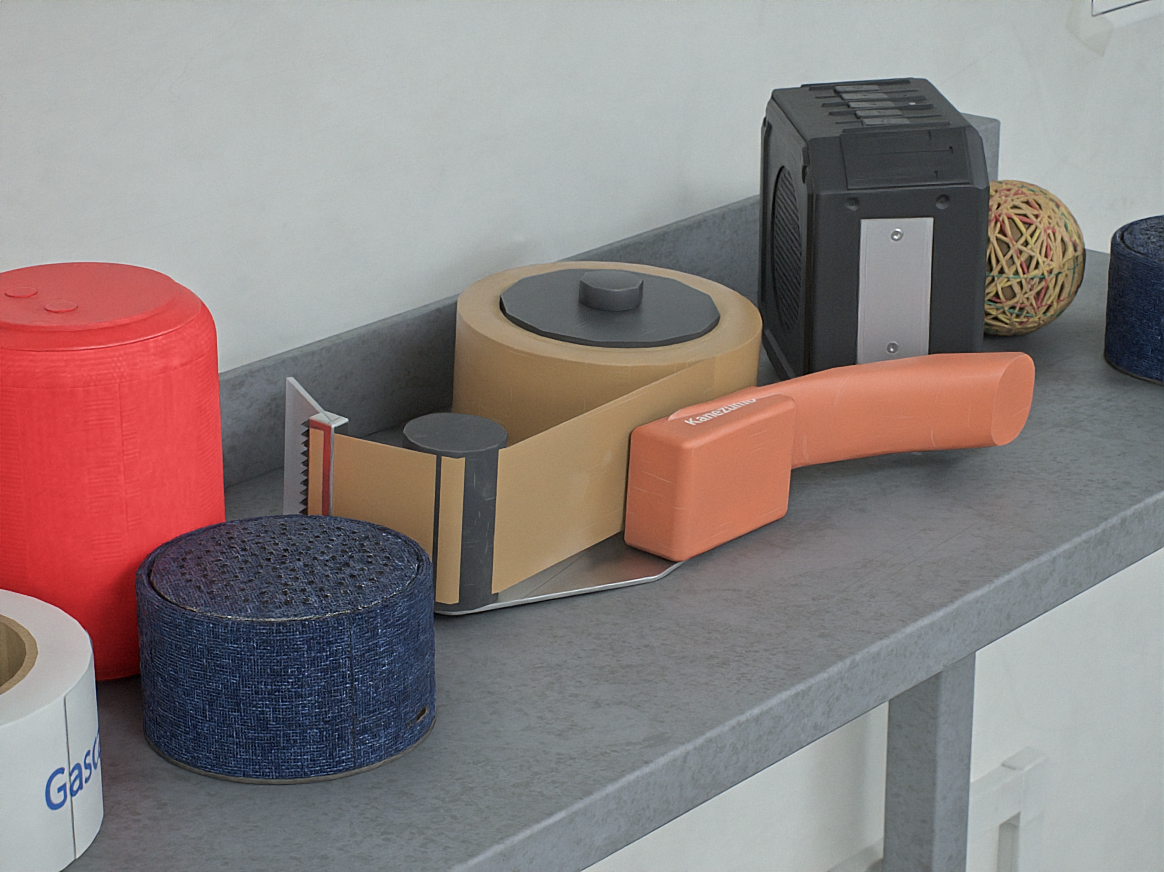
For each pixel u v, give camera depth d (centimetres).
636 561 97.0
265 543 85.8
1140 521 102.6
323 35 107.1
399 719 83.7
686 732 85.7
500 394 100.4
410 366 109.8
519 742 85.1
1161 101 154.1
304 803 81.6
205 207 104.6
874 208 105.2
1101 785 166.0
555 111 117.8
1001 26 141.0
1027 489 103.7
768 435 98.5
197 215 104.4
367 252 111.4
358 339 107.3
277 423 105.1
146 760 84.0
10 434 85.2
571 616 93.5
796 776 141.9
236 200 105.7
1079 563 99.9
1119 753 166.8
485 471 90.9
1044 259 116.2
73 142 99.4
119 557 86.7
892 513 101.6
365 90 109.4
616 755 84.3
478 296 103.8
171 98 102.3
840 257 105.7
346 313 111.3
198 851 79.0
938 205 105.4
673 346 100.3
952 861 143.9
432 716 85.8
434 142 112.8
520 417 100.2
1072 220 117.7
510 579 93.3
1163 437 108.6
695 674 89.4
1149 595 165.3
